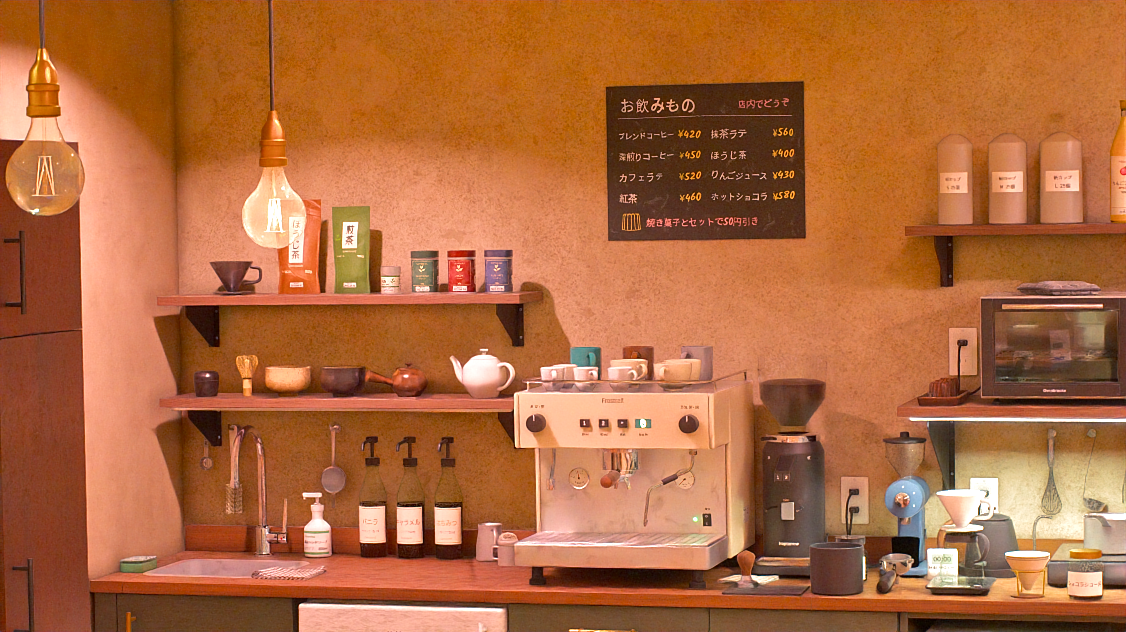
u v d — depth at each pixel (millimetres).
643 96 7250
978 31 7016
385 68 7438
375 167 7457
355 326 7492
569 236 7323
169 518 7552
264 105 7533
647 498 6733
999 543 6820
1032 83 6986
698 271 7235
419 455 7460
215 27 7561
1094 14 6938
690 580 6872
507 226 7367
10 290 5630
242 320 7578
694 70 7215
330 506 7534
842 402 7150
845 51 7108
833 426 7159
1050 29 6968
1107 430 6974
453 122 7394
